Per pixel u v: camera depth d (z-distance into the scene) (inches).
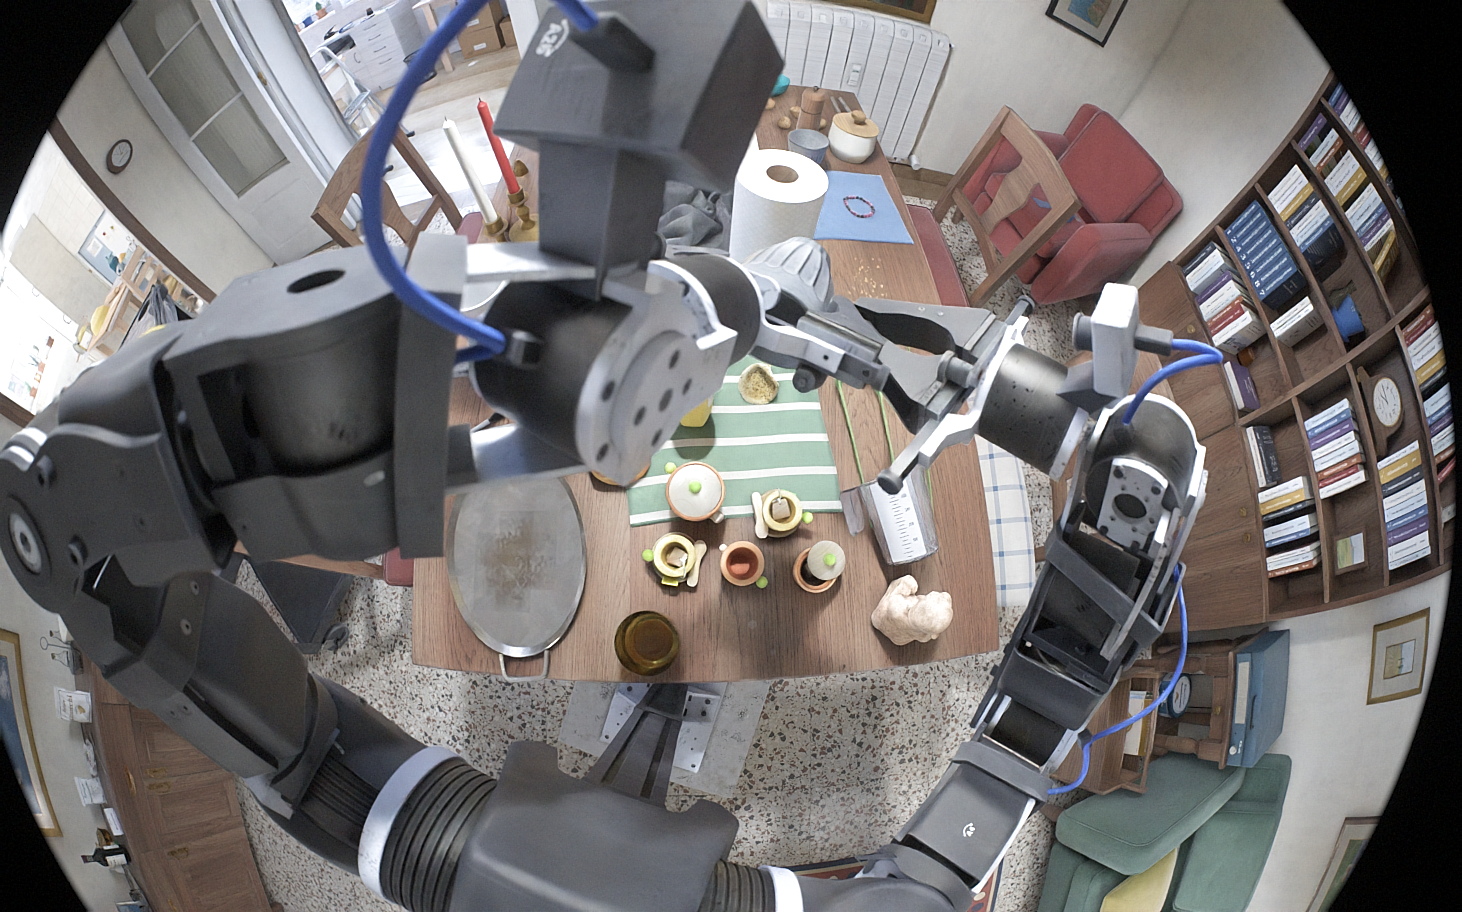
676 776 31.41
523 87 3.47
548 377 4.63
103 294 40.10
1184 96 25.56
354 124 66.91
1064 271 50.43
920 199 71.86
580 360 4.48
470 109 81.82
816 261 11.44
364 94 59.47
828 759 48.15
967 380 8.03
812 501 25.40
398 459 4.02
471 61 92.15
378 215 2.33
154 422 2.02
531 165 33.22
